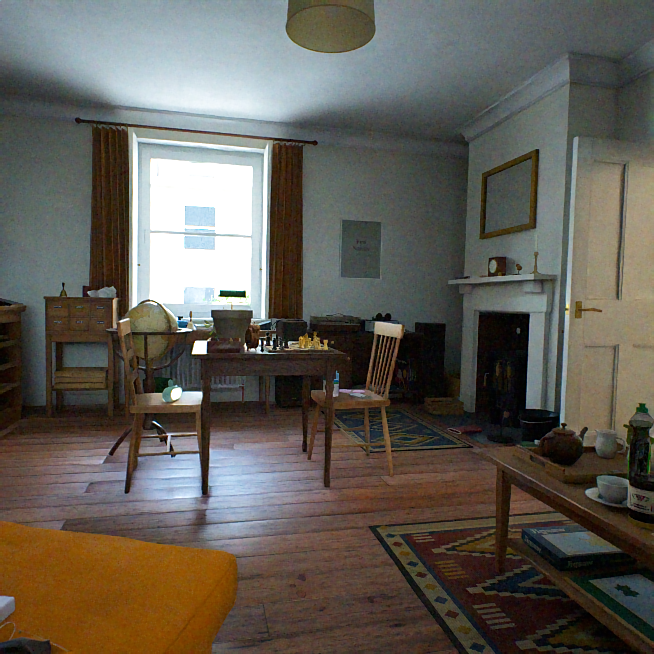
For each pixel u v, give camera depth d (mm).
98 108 4548
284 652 1463
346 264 5228
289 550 2061
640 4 2860
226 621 1597
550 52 3423
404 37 3273
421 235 5408
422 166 5366
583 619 1639
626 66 3506
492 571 1922
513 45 3342
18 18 3152
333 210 5179
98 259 4594
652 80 3373
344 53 3502
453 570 1923
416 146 5300
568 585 1607
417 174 5359
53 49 3540
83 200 4650
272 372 2661
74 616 904
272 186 4864
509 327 4808
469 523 2339
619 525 1303
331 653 1463
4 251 4529
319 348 2742
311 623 1597
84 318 4214
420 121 4776
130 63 3725
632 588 1583
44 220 4587
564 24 3080
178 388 2796
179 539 2133
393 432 3952
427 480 2913
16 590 978
